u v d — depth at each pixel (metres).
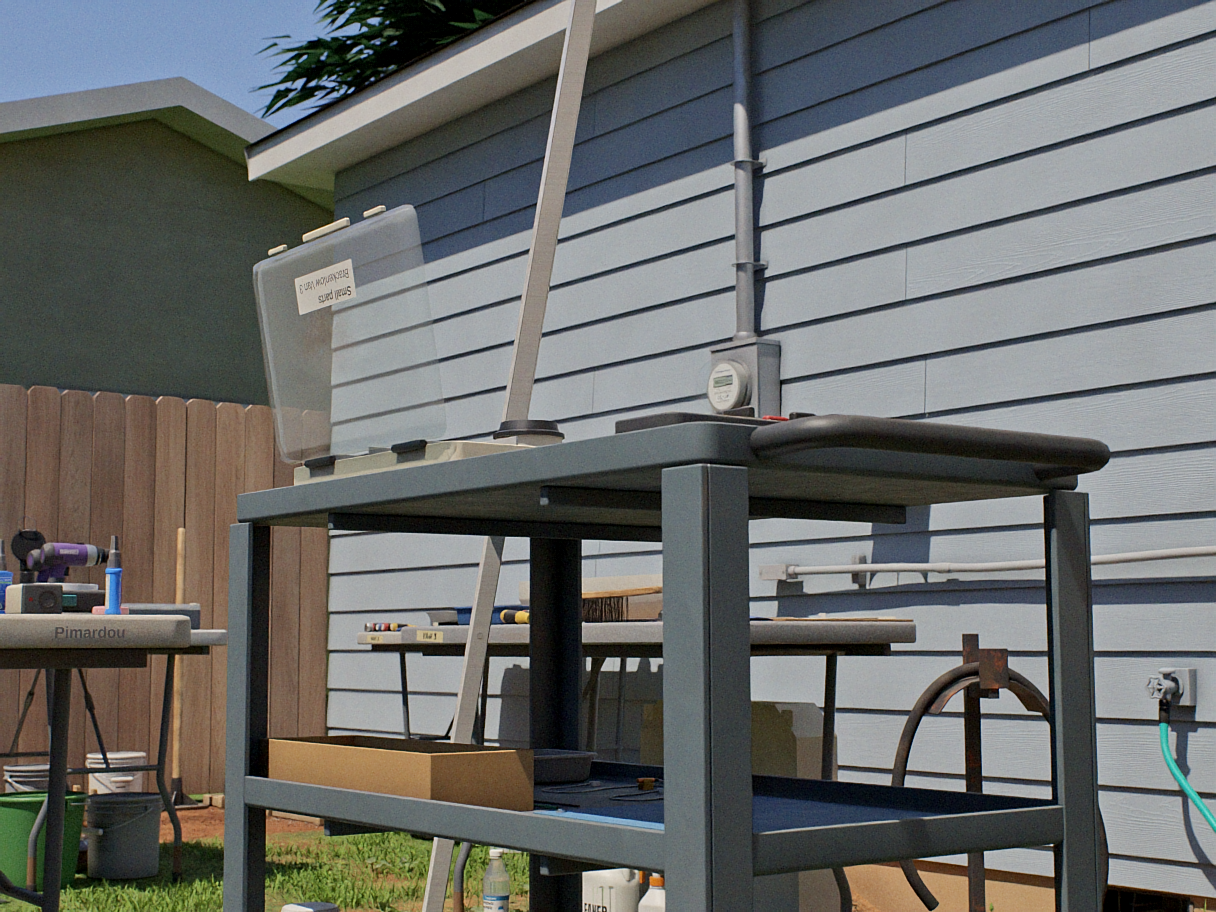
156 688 7.821
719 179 6.213
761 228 6.032
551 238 2.364
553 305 7.002
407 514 1.919
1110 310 4.834
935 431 1.417
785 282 5.916
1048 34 5.074
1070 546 1.637
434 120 7.713
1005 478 1.594
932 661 5.291
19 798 5.059
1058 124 5.018
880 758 5.429
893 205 5.531
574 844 1.489
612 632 3.676
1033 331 5.044
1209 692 4.520
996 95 5.207
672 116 6.462
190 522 7.983
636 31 6.599
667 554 1.409
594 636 3.725
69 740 7.574
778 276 5.948
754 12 6.115
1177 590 4.621
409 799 1.709
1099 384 4.848
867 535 5.543
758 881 4.178
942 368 5.326
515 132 7.304
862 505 1.796
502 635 4.006
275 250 2.015
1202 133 4.636
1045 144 5.048
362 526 1.907
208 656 7.979
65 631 2.385
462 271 7.579
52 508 7.615
